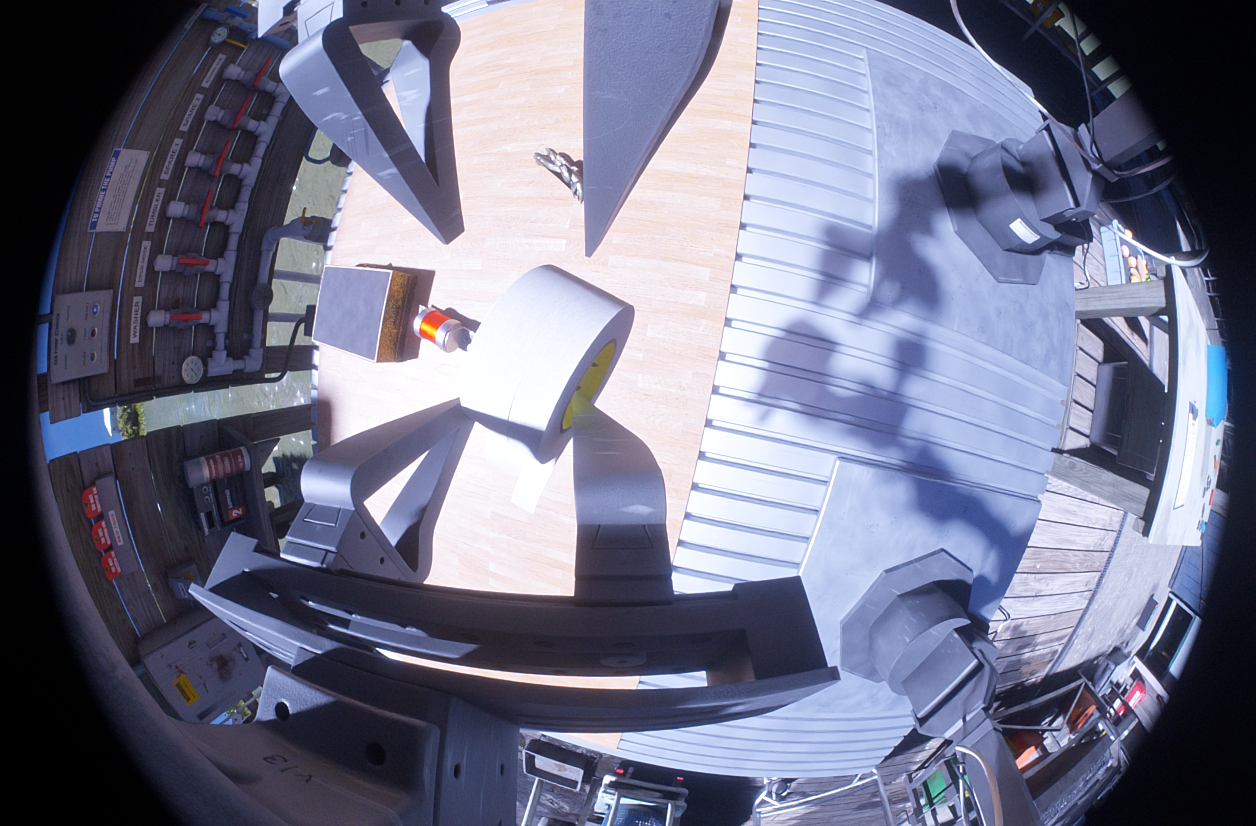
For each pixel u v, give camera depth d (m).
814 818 1.482
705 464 0.380
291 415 0.941
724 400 0.366
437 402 0.432
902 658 0.273
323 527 0.066
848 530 0.347
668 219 0.345
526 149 0.359
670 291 0.357
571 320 0.110
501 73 0.345
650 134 0.053
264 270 0.646
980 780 0.095
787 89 0.296
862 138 0.283
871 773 1.323
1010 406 0.300
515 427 0.117
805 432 0.354
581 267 0.371
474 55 0.345
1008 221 0.207
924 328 0.308
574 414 0.116
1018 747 0.881
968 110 0.218
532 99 0.346
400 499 0.108
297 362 0.907
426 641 0.072
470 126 0.366
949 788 0.811
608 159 0.060
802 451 0.358
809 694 0.053
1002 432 0.307
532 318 0.109
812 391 0.346
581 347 0.108
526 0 0.313
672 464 0.385
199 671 0.360
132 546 0.264
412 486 0.112
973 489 0.307
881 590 0.339
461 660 0.073
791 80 0.285
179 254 0.352
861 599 0.351
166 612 0.339
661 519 0.076
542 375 0.108
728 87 0.302
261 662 0.699
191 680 0.312
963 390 0.307
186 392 0.480
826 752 0.415
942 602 0.284
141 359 0.305
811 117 0.292
